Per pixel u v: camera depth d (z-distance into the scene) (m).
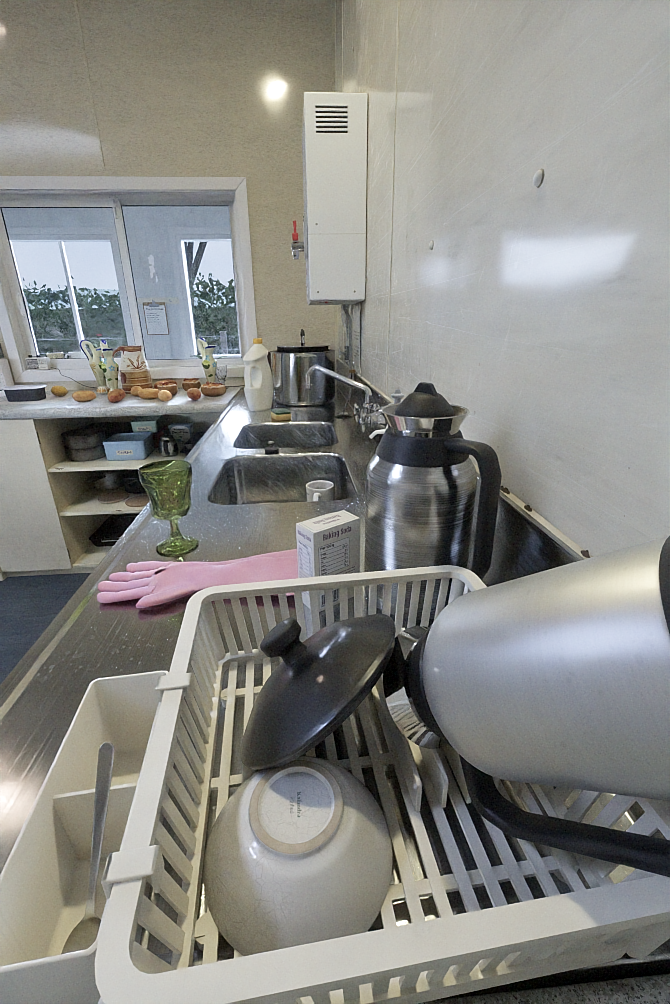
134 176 2.309
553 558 0.445
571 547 0.426
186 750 0.343
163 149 2.291
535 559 0.481
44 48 2.118
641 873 0.266
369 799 0.328
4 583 2.363
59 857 0.295
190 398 2.235
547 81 0.443
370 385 1.542
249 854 0.278
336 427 1.659
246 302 2.562
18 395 2.280
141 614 0.603
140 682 0.381
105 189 2.321
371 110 1.350
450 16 0.689
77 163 2.286
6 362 2.551
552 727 0.222
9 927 0.242
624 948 0.261
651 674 0.185
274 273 2.536
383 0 1.133
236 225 2.483
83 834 0.309
